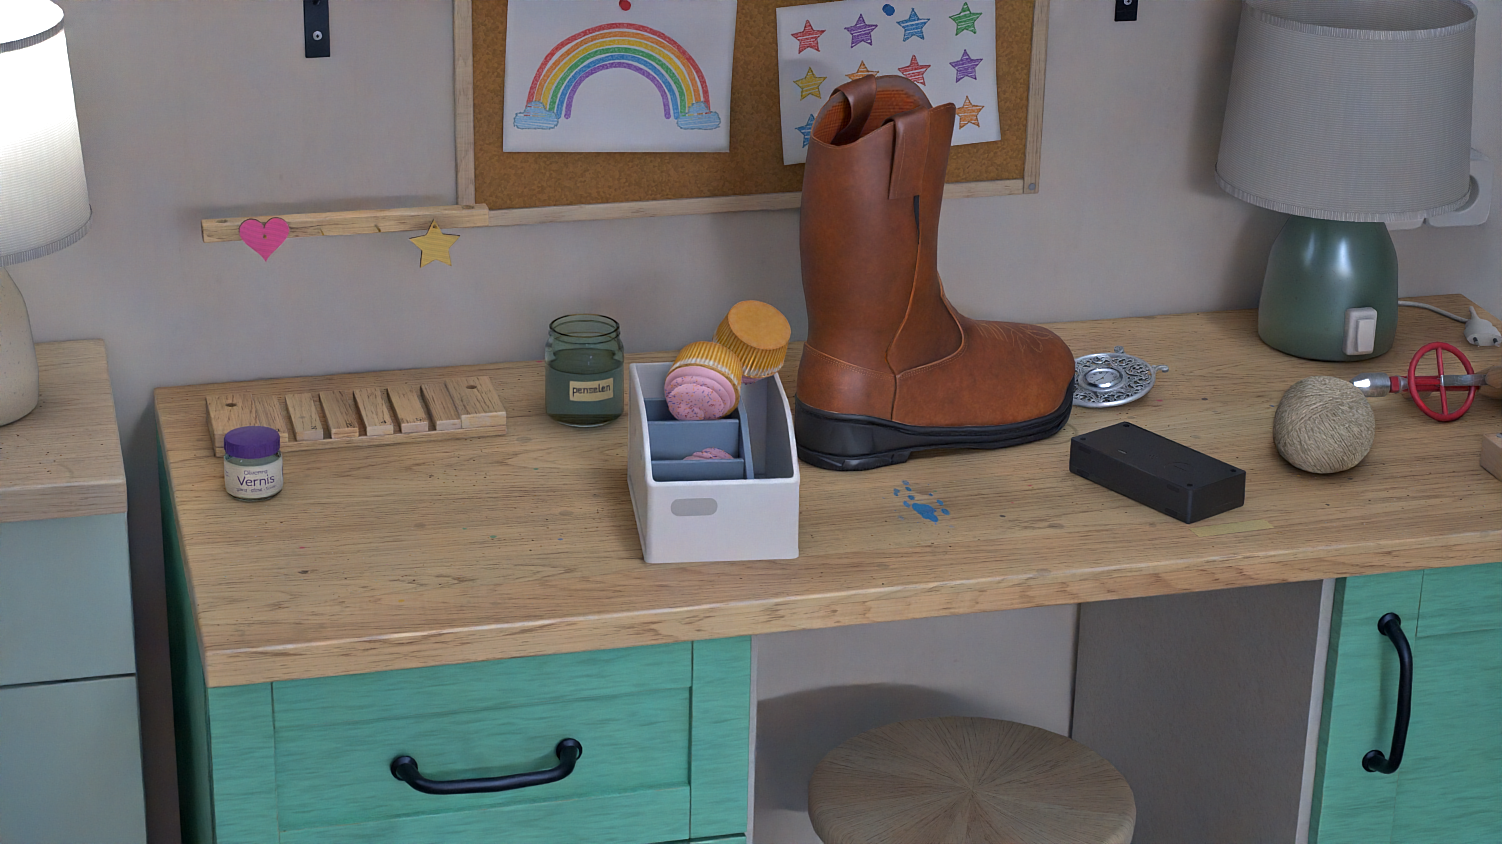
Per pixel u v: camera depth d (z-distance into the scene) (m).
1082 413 2.556
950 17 2.642
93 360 2.489
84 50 2.460
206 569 2.212
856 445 2.410
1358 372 2.668
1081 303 2.798
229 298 2.575
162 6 2.463
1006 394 2.465
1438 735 2.430
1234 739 2.556
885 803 2.497
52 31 2.239
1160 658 2.712
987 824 2.467
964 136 2.680
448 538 2.275
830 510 2.343
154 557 2.648
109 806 2.370
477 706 2.175
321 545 2.258
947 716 2.653
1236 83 2.635
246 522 2.296
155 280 2.551
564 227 2.632
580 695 2.194
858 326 2.376
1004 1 2.651
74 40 2.454
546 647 2.149
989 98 2.679
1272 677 2.467
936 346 2.419
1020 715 2.957
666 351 2.682
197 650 2.169
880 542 2.285
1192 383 2.632
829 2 2.607
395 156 2.565
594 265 2.653
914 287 2.376
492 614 2.148
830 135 2.389
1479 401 2.604
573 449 2.453
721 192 2.649
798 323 2.728
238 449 2.317
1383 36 2.525
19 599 2.283
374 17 2.514
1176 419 2.547
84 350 2.511
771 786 2.911
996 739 2.611
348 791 2.182
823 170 2.330
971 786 2.529
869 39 2.630
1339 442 2.404
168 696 2.703
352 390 2.572
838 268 2.354
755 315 2.323
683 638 2.176
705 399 2.262
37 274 2.521
